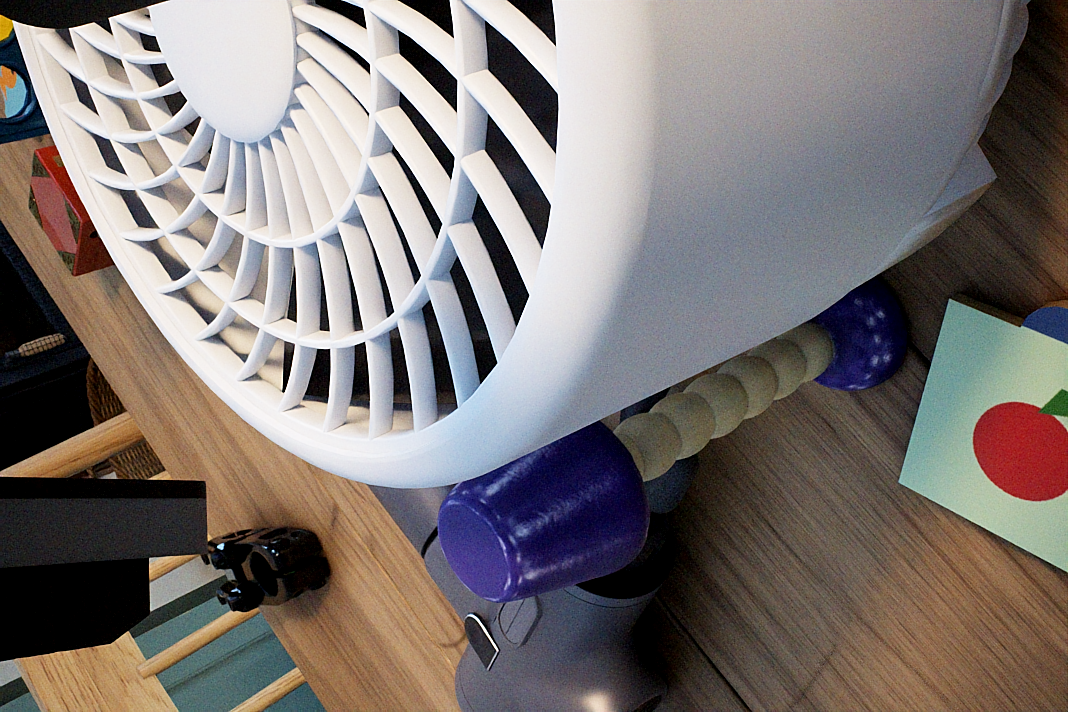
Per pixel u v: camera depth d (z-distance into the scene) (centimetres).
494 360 26.7
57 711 83.7
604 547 28.6
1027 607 37.1
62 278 89.7
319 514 71.0
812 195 20.3
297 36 20.9
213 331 27.7
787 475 42.6
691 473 40.2
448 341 20.9
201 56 22.6
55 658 85.8
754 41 17.3
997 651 38.5
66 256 77.0
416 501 53.4
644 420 31.7
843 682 43.9
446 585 52.2
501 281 26.0
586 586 44.6
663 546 47.2
